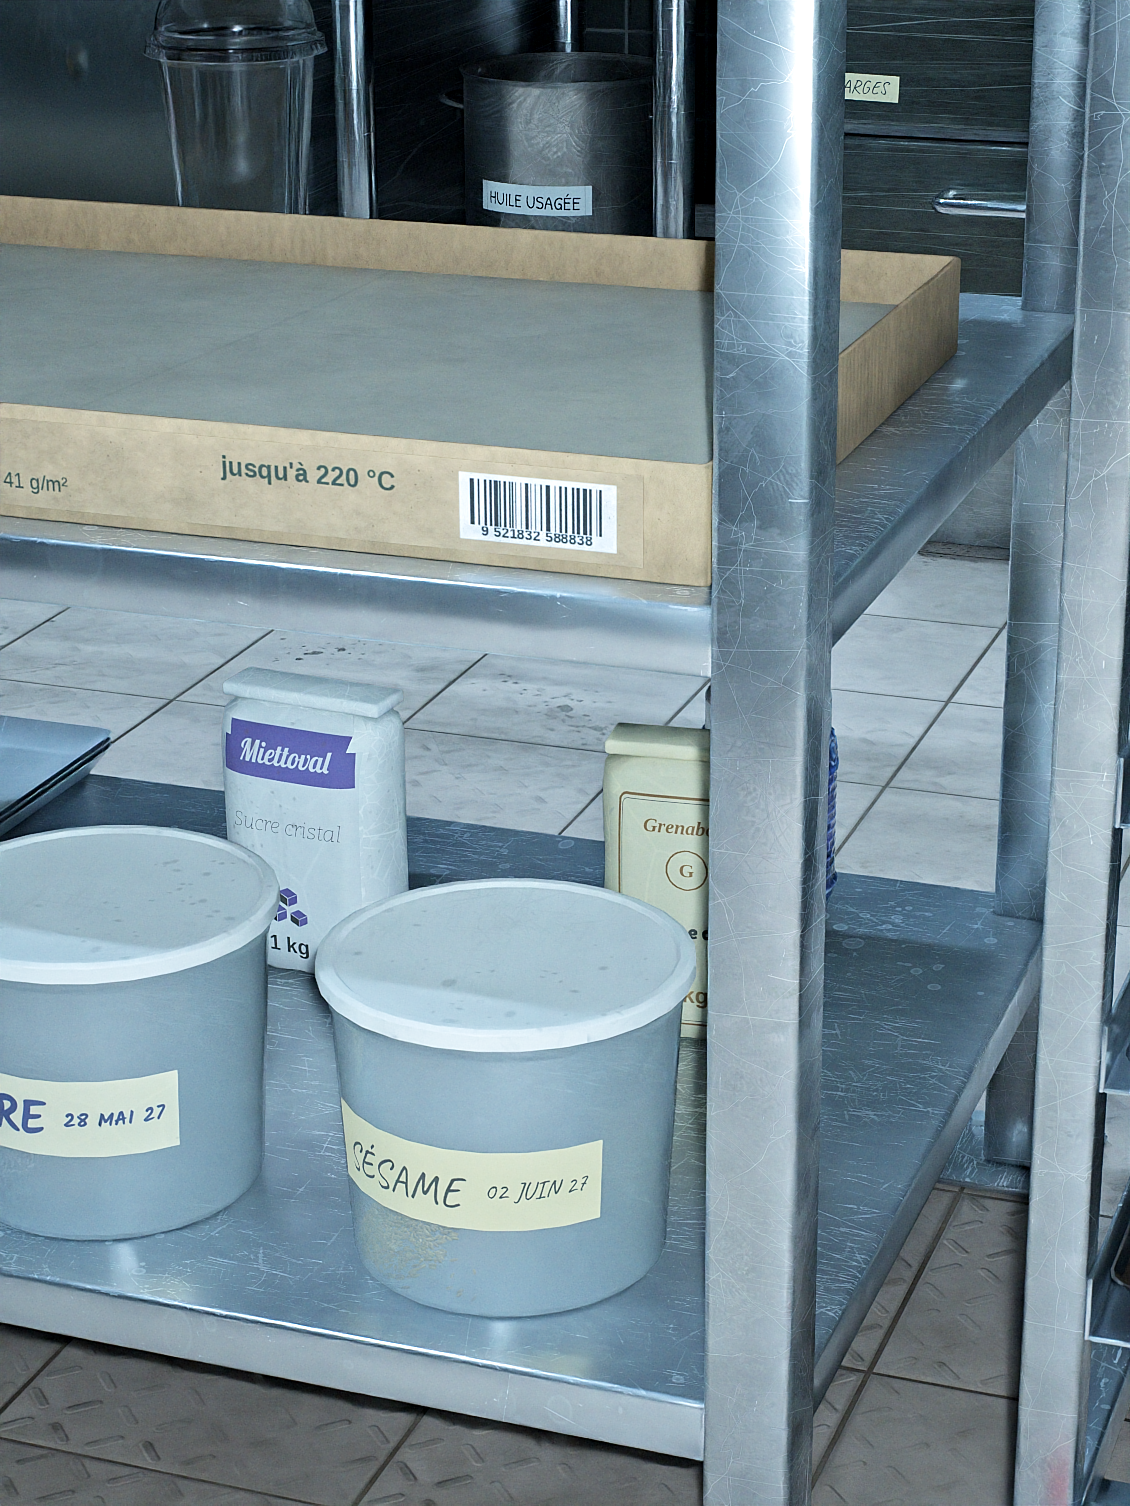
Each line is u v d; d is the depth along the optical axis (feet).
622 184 10.489
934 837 7.823
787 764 3.986
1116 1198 6.076
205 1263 4.762
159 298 5.320
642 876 5.367
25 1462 5.247
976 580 9.826
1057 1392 4.087
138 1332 4.695
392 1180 4.574
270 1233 4.847
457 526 4.133
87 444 4.287
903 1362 5.522
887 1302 5.715
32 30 10.434
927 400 4.956
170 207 5.670
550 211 10.471
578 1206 4.546
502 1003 4.492
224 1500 5.139
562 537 4.085
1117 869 3.860
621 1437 4.452
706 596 4.009
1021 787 5.873
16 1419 5.372
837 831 7.865
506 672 9.030
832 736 5.797
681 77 9.832
